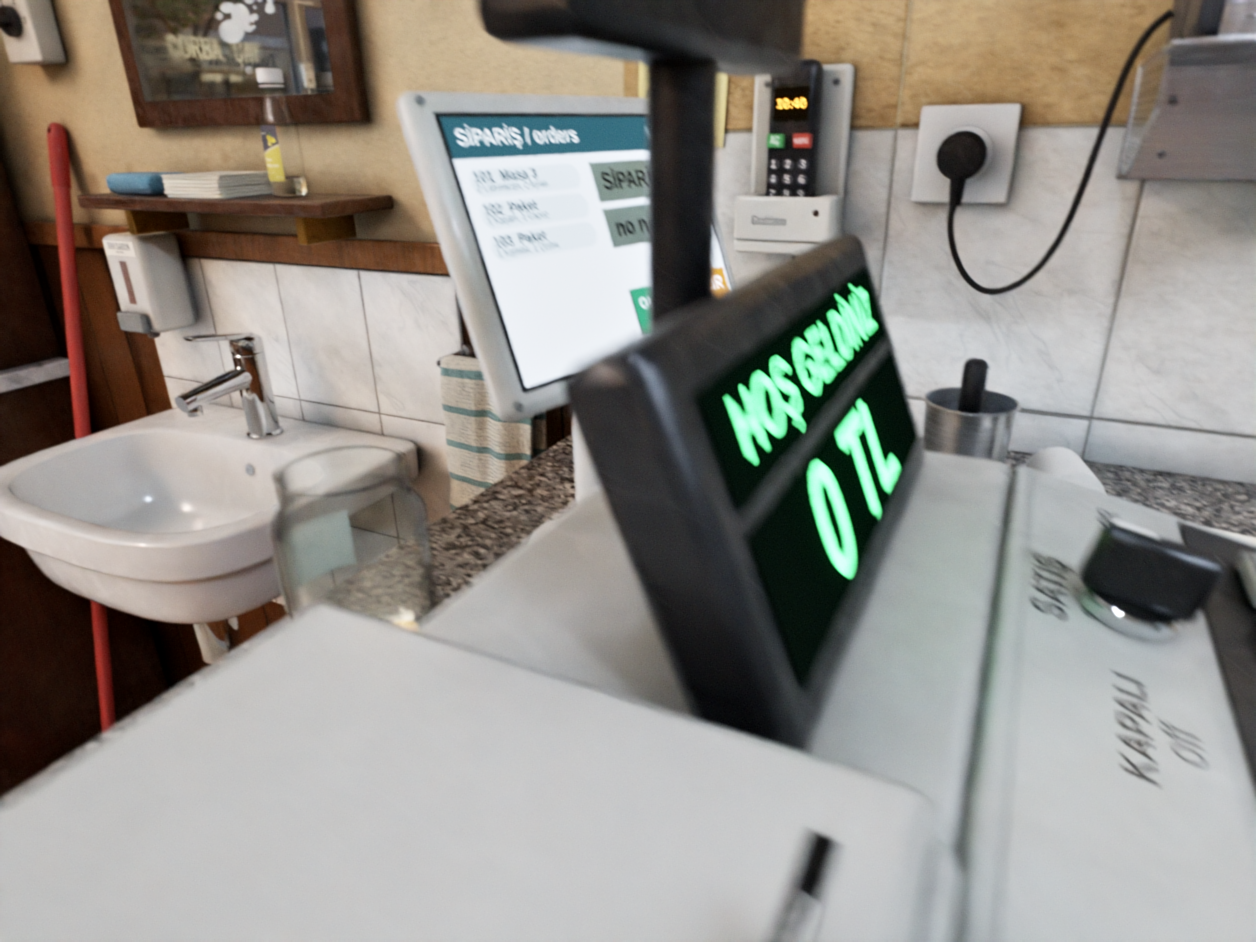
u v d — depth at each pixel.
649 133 0.244
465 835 0.117
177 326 1.258
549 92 0.899
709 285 0.261
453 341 1.078
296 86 1.022
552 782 0.126
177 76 1.107
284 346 1.230
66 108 1.271
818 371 0.215
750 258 0.863
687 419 0.148
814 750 0.168
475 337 0.444
